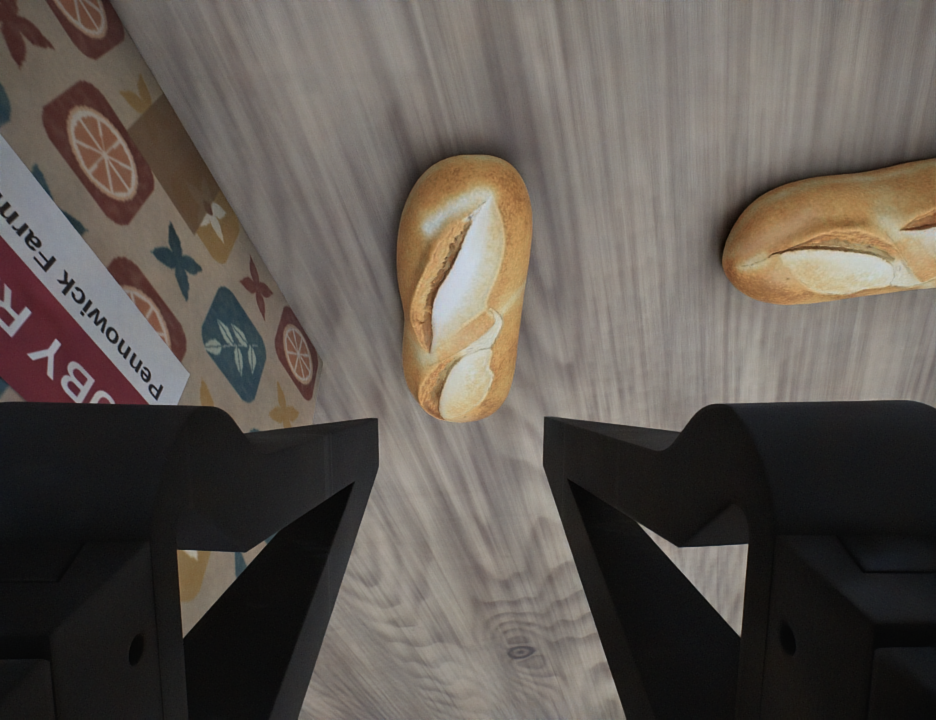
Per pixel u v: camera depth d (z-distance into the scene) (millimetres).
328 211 332
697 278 377
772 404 57
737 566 587
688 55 296
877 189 317
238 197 324
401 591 572
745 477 54
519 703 746
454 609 599
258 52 281
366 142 311
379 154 315
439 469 469
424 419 435
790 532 50
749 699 54
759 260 327
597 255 362
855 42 298
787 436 53
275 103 296
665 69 299
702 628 84
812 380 439
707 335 406
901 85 312
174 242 263
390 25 278
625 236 355
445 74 293
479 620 615
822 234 308
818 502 50
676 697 75
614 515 102
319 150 311
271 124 302
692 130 319
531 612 613
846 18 291
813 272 319
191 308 263
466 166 295
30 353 176
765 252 323
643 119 313
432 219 294
